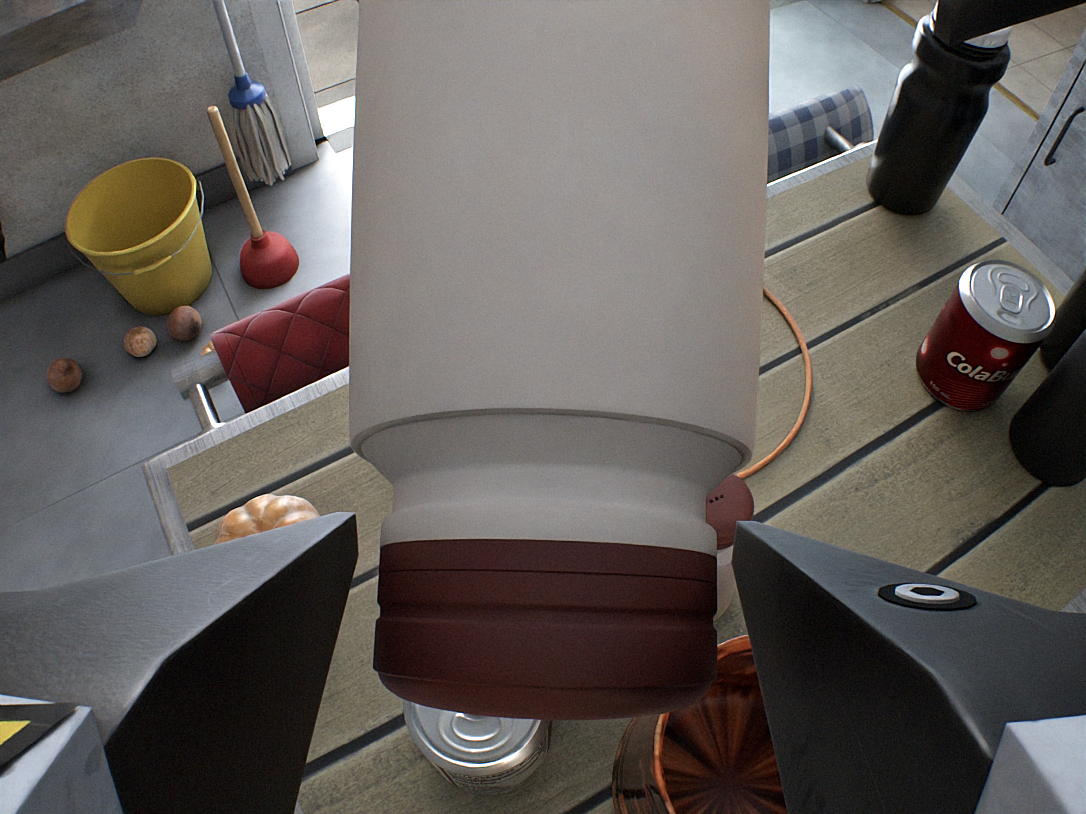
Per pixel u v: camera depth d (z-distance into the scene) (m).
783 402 0.542
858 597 0.065
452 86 0.082
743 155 0.089
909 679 0.051
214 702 0.054
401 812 0.403
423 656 0.076
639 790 0.352
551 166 0.078
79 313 1.744
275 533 0.086
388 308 0.082
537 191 0.077
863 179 0.664
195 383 0.568
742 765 0.411
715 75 0.086
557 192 0.077
